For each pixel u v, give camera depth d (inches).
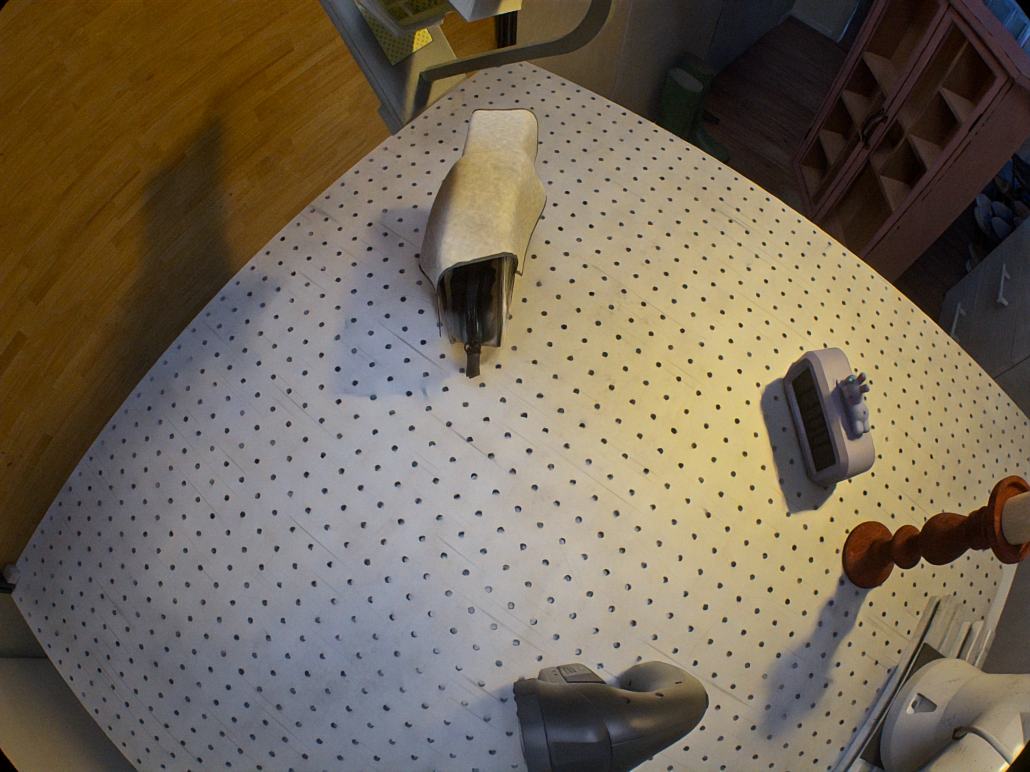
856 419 17.96
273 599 18.67
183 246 19.73
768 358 22.79
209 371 21.93
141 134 14.54
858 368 22.77
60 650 16.70
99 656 16.92
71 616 17.42
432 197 25.36
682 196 25.87
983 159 32.59
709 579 19.40
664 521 20.22
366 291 23.44
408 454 20.94
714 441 21.39
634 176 26.21
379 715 17.26
